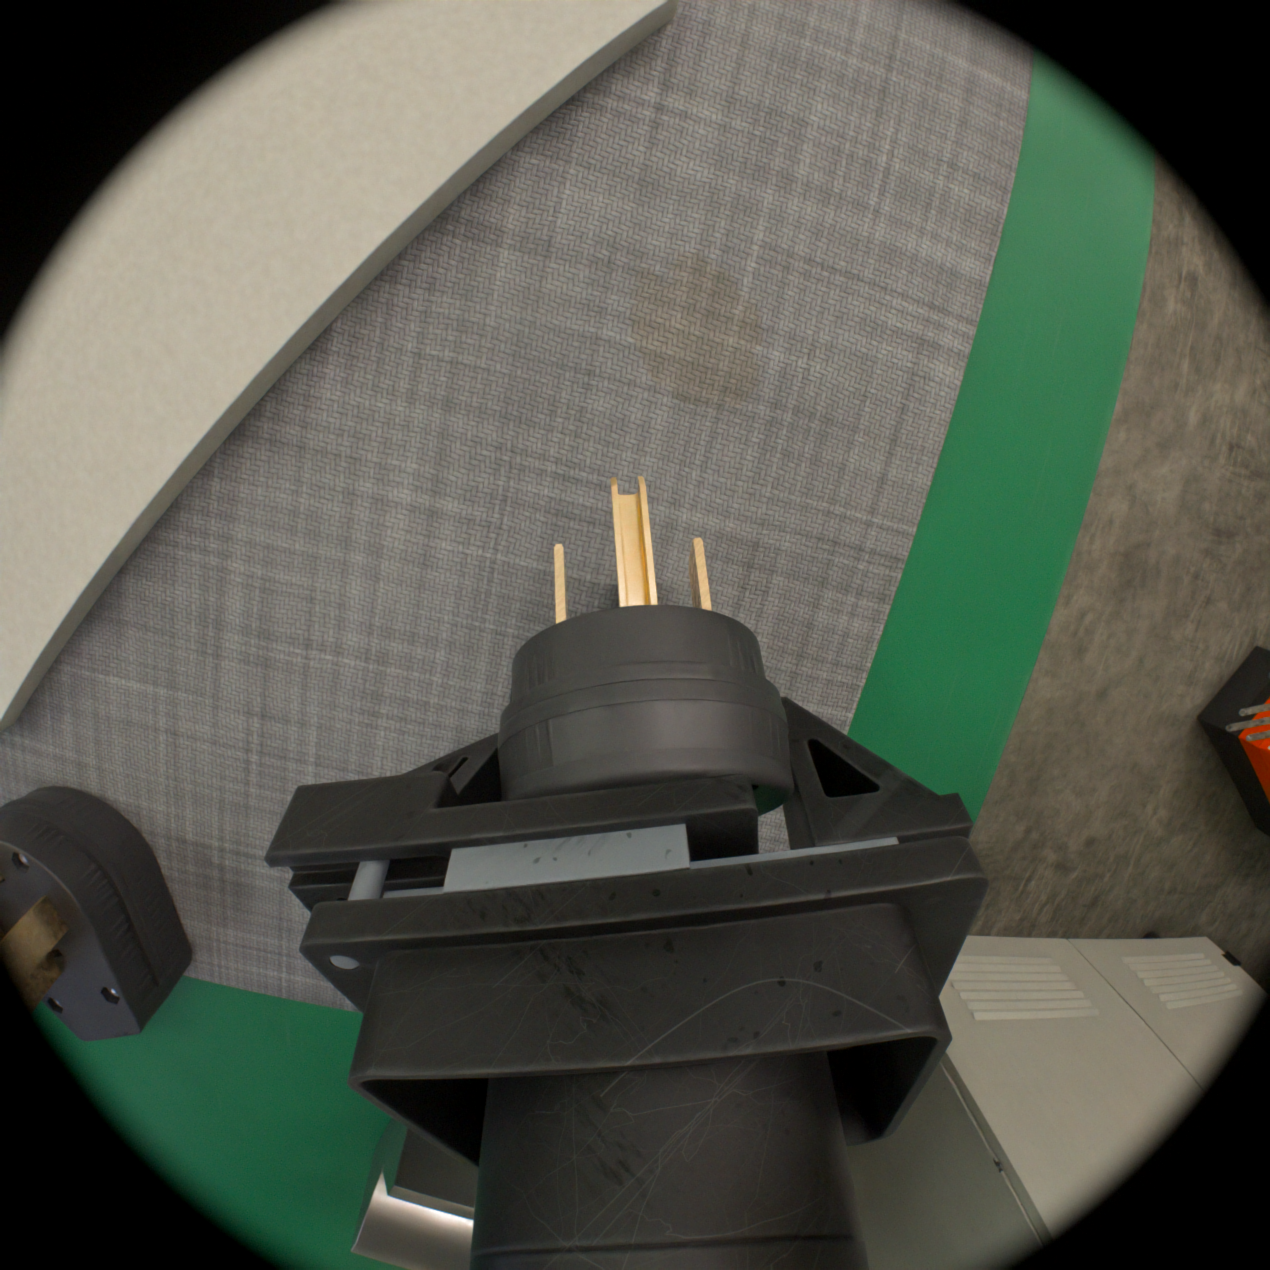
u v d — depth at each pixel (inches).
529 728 4.71
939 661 7.95
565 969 3.37
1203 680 43.74
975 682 8.09
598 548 7.07
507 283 6.20
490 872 3.88
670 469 6.90
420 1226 8.18
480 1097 4.72
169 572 6.68
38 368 5.45
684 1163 2.66
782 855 3.94
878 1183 34.77
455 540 6.90
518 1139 2.97
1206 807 47.52
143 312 5.47
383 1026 3.22
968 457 7.23
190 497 6.48
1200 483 39.11
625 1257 2.36
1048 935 49.43
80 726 7.08
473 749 5.83
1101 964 42.09
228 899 7.95
